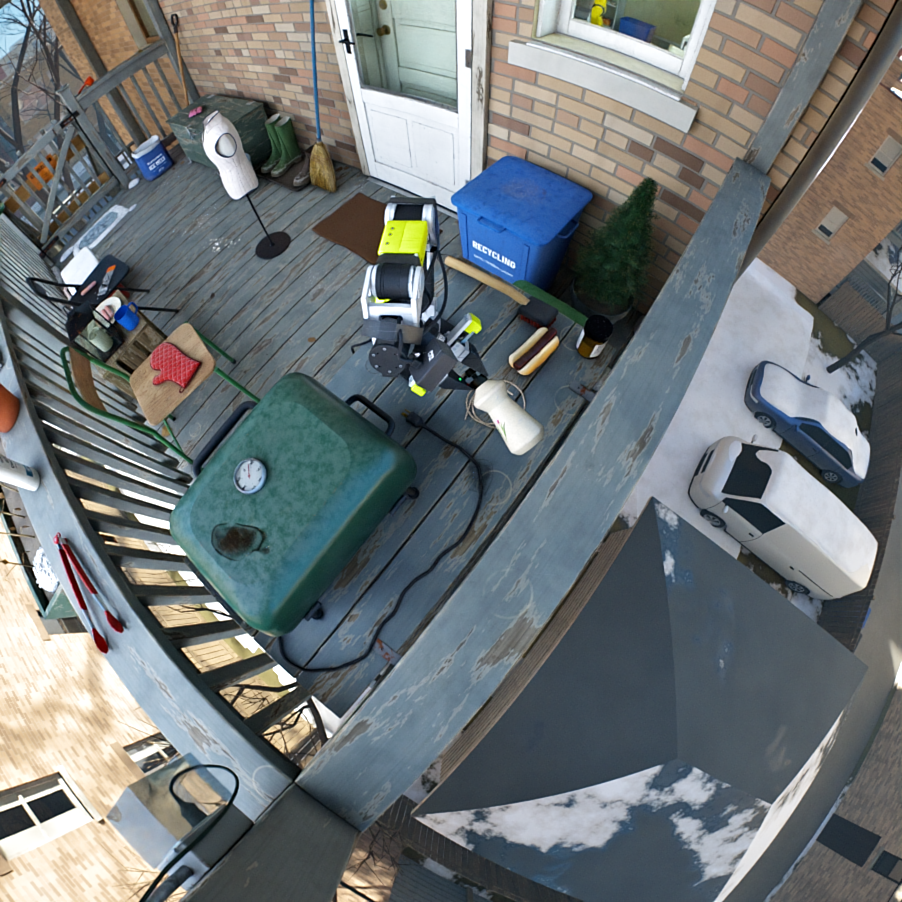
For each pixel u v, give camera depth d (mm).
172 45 1970
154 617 680
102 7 1719
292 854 324
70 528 601
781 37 584
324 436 623
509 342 976
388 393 936
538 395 929
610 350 968
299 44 1627
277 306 2043
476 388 709
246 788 461
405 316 577
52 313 1584
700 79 879
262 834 329
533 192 1465
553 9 1008
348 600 787
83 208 2344
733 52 727
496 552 596
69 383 979
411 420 887
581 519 610
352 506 600
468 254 1745
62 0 1573
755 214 858
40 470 642
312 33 1443
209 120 1299
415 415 891
